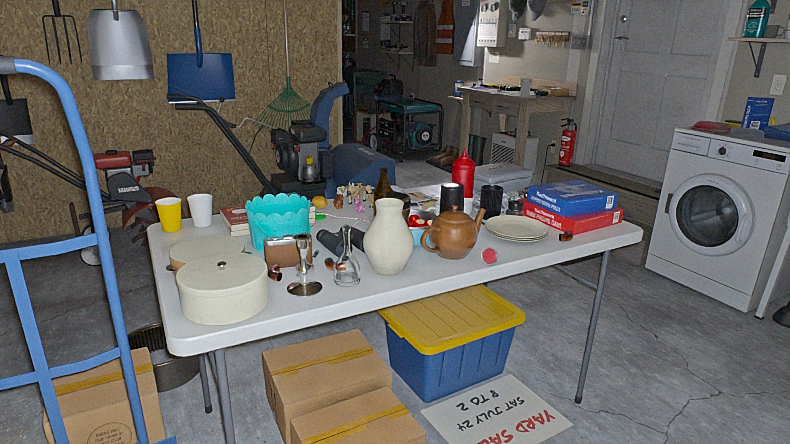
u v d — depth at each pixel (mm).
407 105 5442
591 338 1825
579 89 4058
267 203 1535
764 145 2383
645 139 3725
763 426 1816
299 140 3225
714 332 2424
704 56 3249
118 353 1194
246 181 3868
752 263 2512
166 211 1522
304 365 1802
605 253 1710
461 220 1376
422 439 1529
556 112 4313
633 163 3847
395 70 6693
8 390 1906
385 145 5966
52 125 3141
